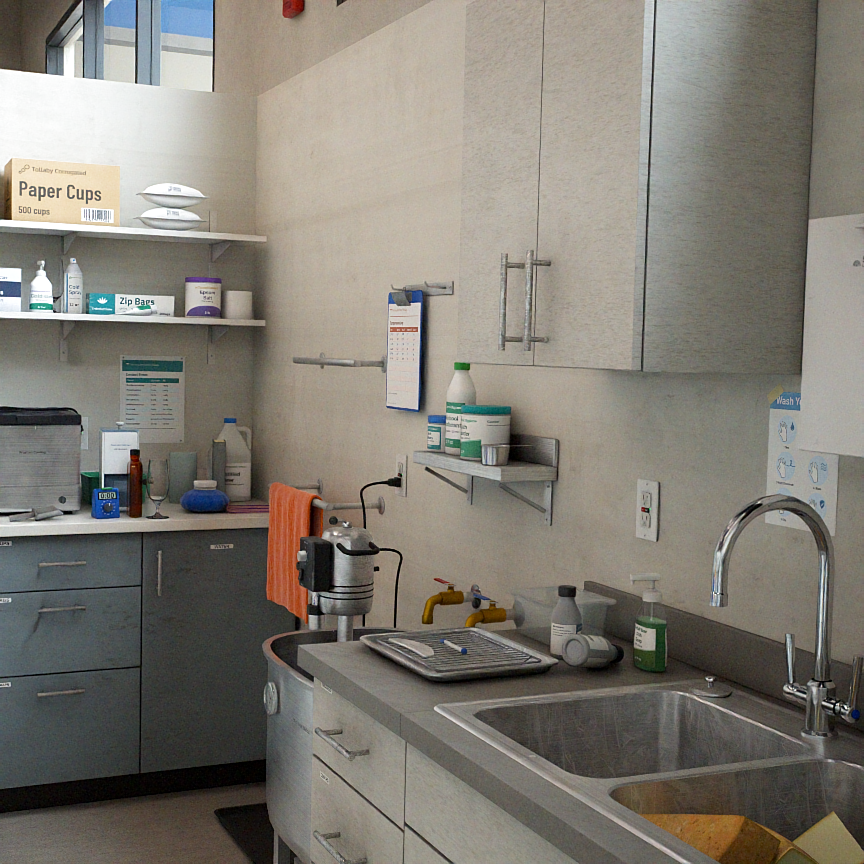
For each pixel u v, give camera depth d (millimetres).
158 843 3917
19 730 4064
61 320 4563
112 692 4173
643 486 2554
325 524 4203
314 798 2499
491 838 1834
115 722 4184
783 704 2149
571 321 2179
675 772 1779
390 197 3706
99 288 4656
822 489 2106
